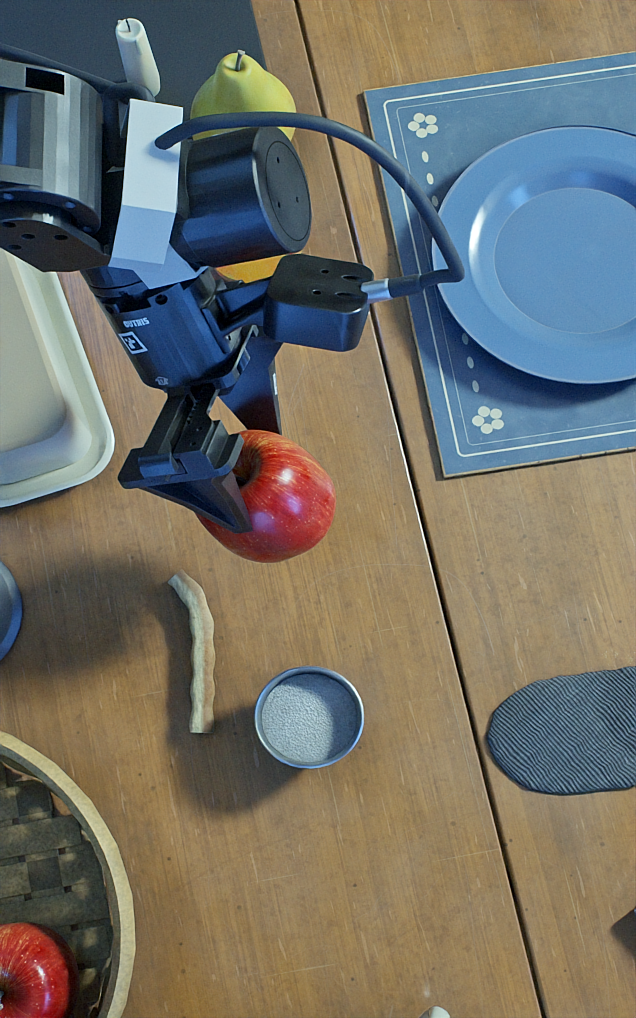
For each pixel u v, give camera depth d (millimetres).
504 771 797
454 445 841
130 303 636
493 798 794
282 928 779
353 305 616
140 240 572
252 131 575
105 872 718
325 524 735
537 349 835
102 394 859
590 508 835
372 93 901
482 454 840
